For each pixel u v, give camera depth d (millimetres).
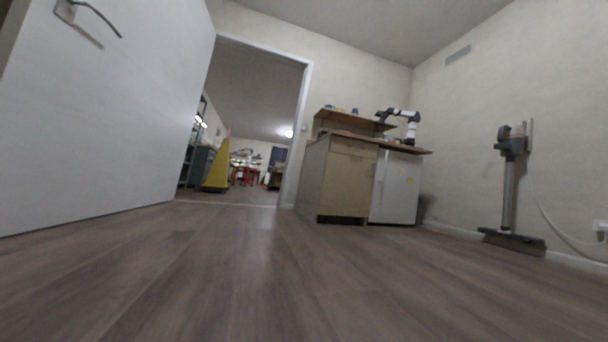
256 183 6869
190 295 341
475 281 542
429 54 1828
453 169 1413
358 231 1017
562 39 1011
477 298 447
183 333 261
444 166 1484
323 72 1729
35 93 478
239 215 1081
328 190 1099
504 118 1180
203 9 1188
